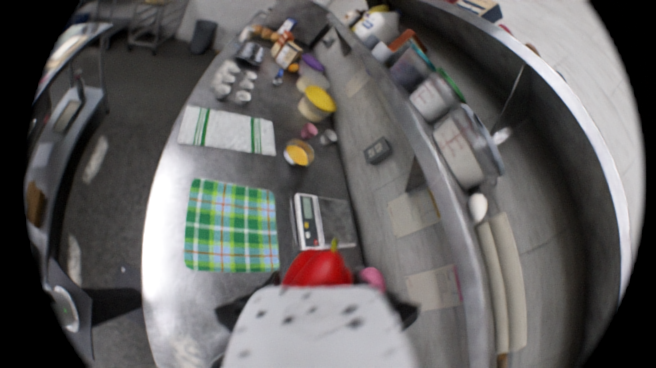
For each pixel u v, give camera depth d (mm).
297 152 714
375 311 93
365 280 178
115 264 457
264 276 428
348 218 691
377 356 54
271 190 579
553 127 187
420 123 346
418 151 316
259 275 420
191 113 478
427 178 294
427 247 514
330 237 592
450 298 402
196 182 415
